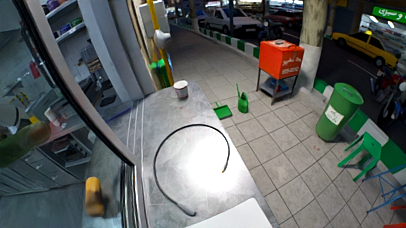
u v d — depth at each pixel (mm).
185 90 570
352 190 751
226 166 333
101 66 729
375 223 397
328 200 800
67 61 828
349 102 825
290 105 1820
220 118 1807
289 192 988
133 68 559
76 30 606
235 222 211
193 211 257
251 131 1587
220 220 218
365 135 756
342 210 666
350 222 545
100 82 786
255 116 1759
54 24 560
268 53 1533
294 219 796
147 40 690
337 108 974
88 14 326
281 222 810
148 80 625
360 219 510
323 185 926
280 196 985
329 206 755
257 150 1386
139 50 517
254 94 2111
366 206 558
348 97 828
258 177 1165
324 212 737
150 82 635
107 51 462
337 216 651
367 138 726
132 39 475
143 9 577
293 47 1376
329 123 1119
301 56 1415
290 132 1478
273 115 1726
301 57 1426
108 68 510
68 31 569
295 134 1444
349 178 855
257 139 1490
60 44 699
